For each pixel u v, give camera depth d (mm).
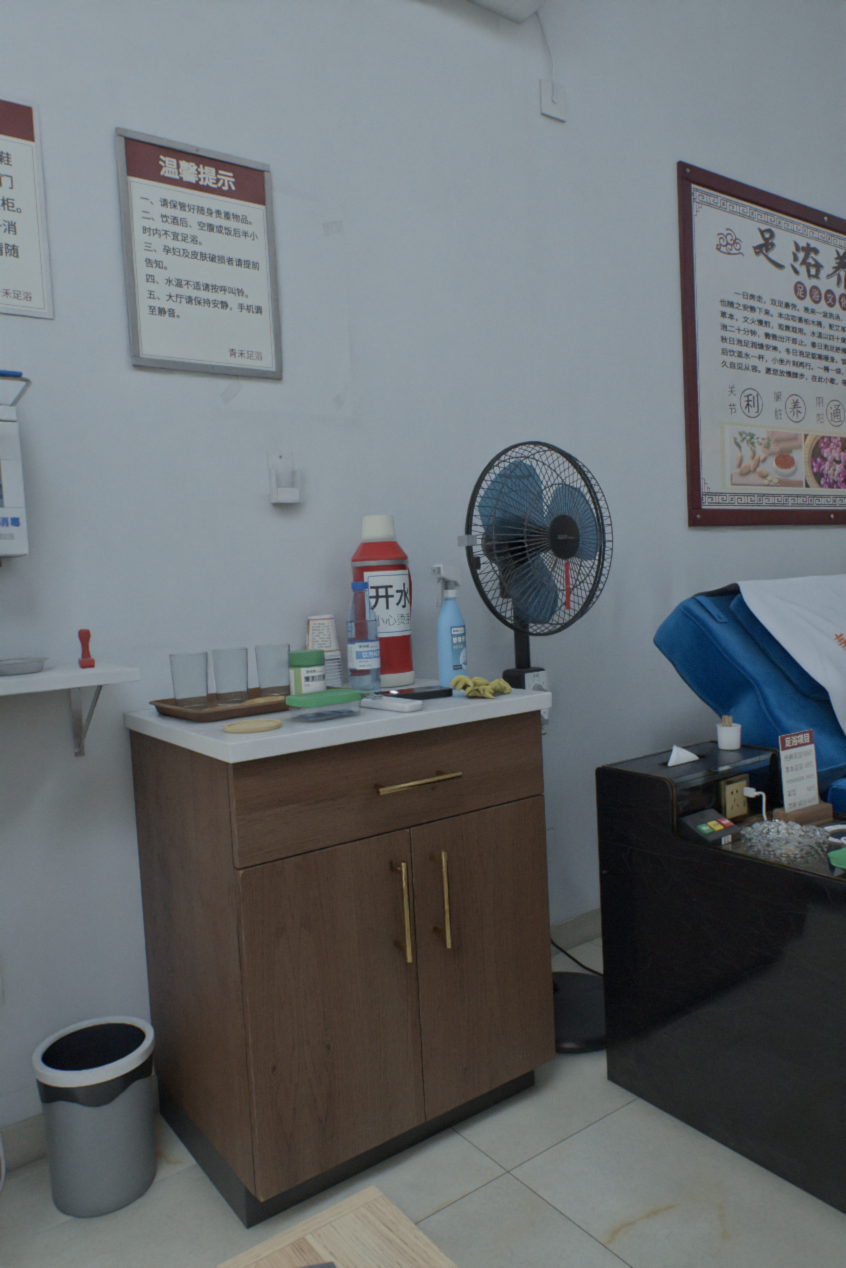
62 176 1625
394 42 2036
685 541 2679
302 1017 1405
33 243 1596
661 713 2633
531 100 2282
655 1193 1463
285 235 1888
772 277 2890
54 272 1621
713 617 2114
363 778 1461
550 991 1721
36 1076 1475
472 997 1607
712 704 2069
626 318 2507
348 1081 1458
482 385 2209
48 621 1629
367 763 1465
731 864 1513
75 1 1632
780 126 2912
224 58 1800
